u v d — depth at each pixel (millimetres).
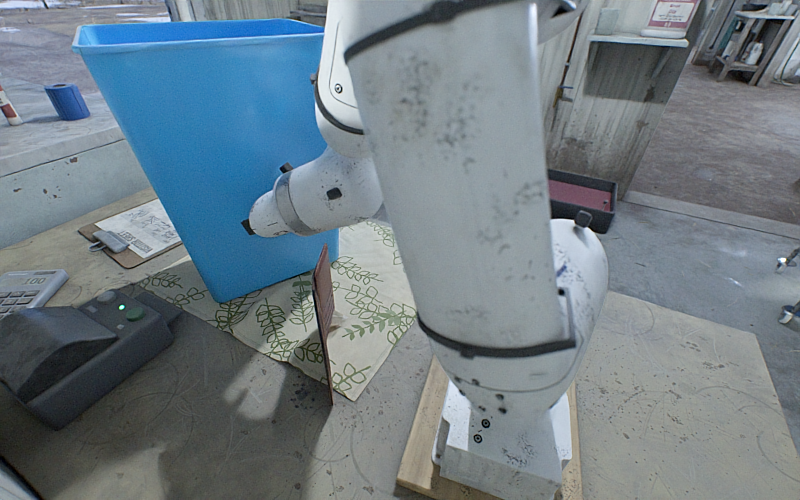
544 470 321
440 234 150
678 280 1804
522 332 160
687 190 2597
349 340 543
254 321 566
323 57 273
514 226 137
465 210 139
